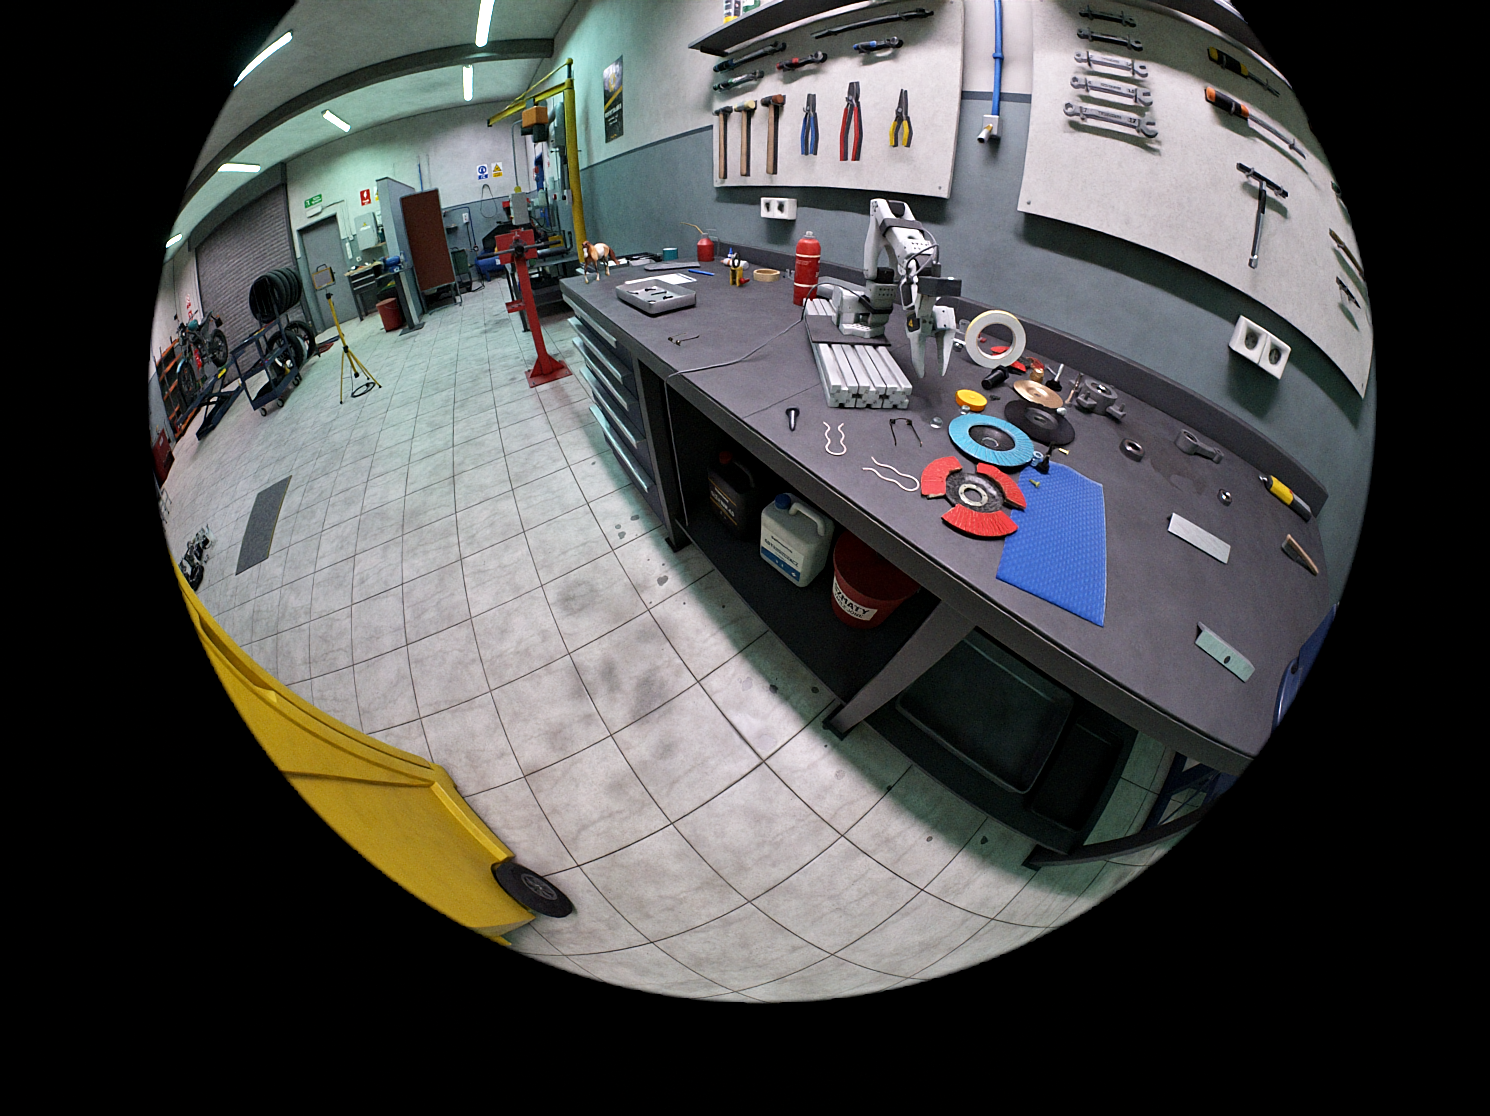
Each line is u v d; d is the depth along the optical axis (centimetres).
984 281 83.3
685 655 94.0
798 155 109.0
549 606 102.3
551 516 136.2
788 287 113.0
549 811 46.6
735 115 122.5
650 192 201.9
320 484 122.3
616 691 81.7
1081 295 65.3
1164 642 17.4
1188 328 46.7
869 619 80.7
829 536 91.5
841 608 85.0
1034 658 23.4
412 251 347.0
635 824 49.2
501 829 36.2
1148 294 52.5
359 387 218.5
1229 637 13.3
